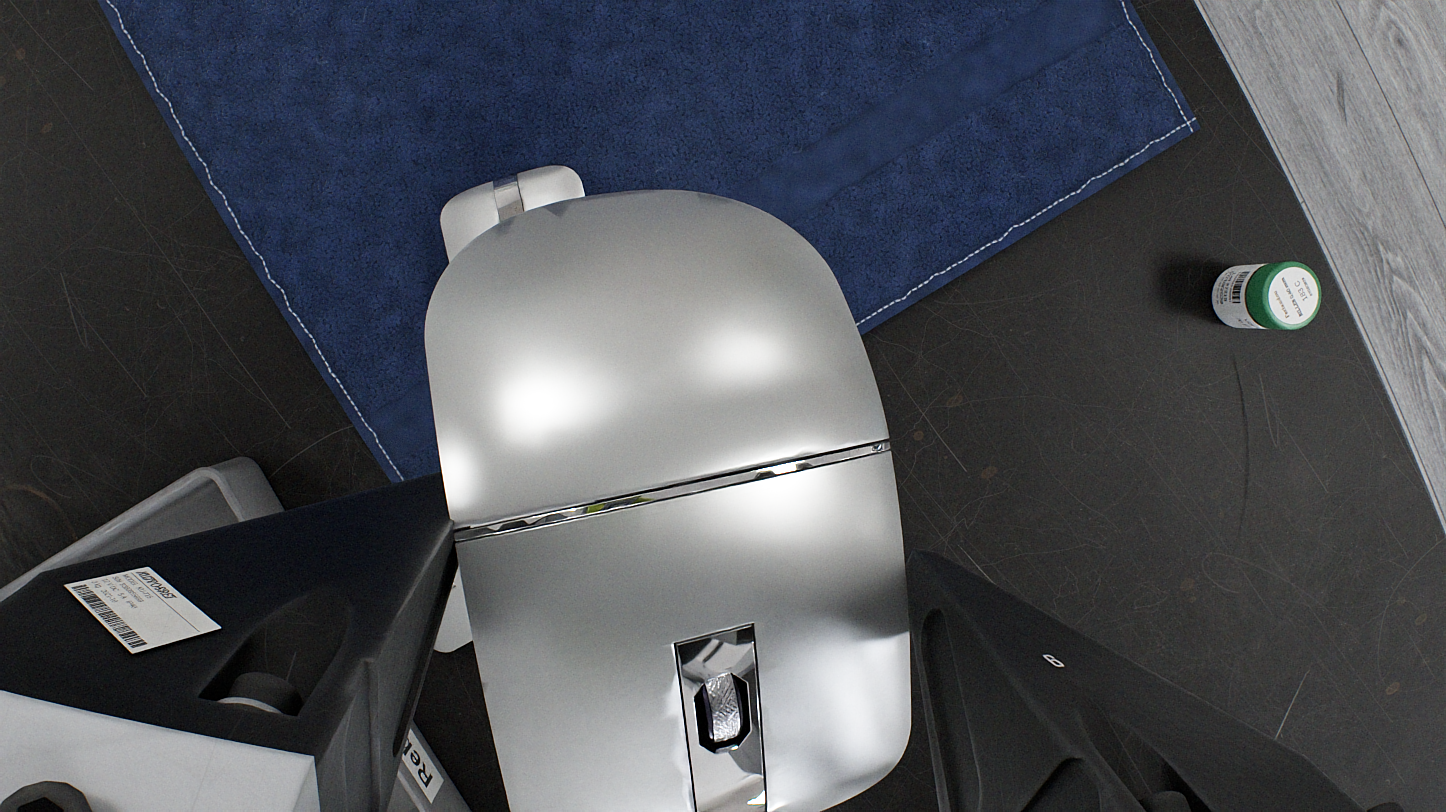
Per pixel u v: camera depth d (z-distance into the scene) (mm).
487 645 104
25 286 357
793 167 356
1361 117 1095
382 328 360
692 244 118
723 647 109
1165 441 376
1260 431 377
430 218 355
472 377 105
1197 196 366
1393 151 1101
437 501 106
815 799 125
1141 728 87
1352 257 1114
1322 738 394
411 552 91
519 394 103
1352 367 375
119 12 343
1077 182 359
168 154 353
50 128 350
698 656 108
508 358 105
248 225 354
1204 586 384
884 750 127
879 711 123
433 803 357
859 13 350
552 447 101
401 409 363
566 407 102
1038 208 360
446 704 381
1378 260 1116
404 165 352
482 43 348
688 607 106
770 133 355
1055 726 84
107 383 362
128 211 355
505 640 103
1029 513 378
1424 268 1118
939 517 377
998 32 352
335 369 361
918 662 118
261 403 365
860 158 356
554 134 353
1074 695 91
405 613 81
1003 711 93
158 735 53
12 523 368
